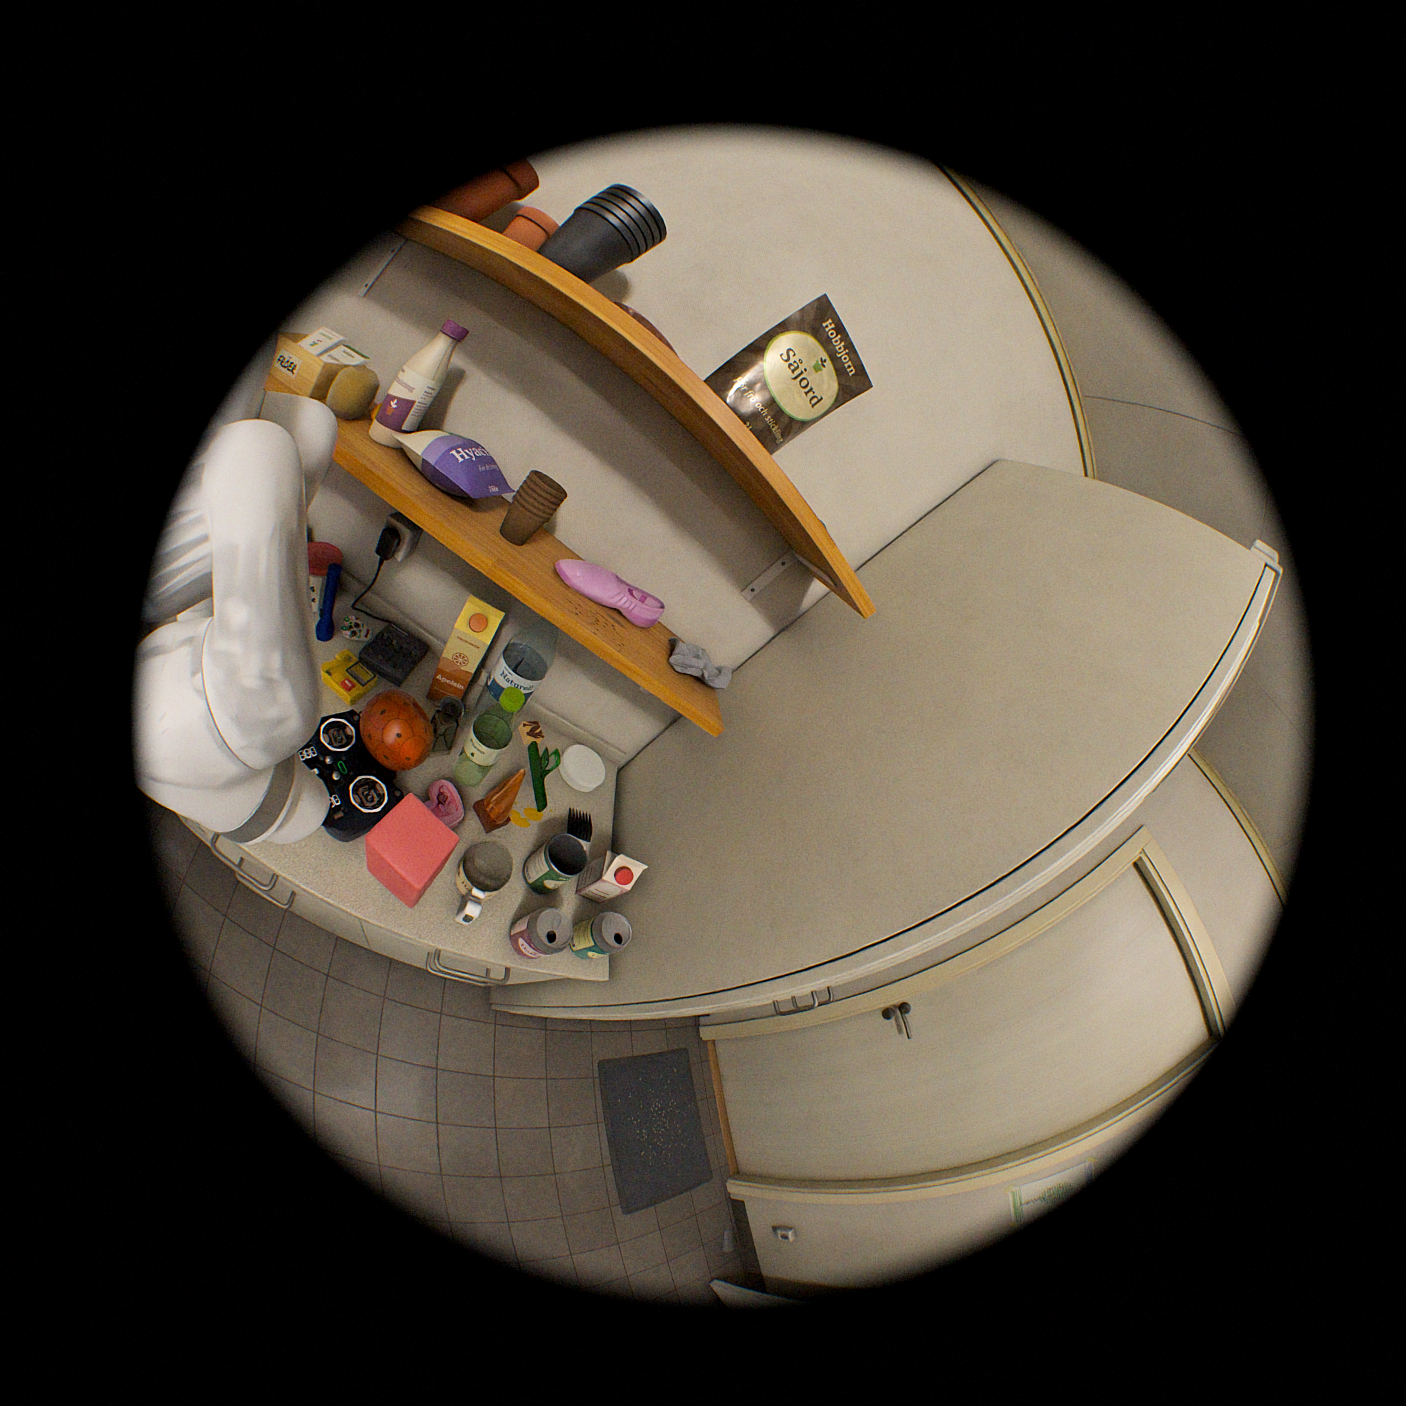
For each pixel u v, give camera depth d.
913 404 0.390
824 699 0.493
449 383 0.258
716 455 0.408
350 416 0.159
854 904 0.308
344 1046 0.260
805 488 0.494
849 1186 0.414
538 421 0.351
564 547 0.484
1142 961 0.356
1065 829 0.196
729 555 0.560
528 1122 0.488
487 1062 0.577
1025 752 0.256
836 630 0.552
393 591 0.450
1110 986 0.403
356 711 0.353
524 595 0.345
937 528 0.490
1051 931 0.673
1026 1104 0.340
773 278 0.238
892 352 0.325
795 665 0.581
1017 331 0.235
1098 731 0.203
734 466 0.378
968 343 0.287
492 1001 0.729
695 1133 0.776
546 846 0.438
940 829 0.287
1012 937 0.718
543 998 0.566
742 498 0.495
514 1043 0.696
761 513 0.517
